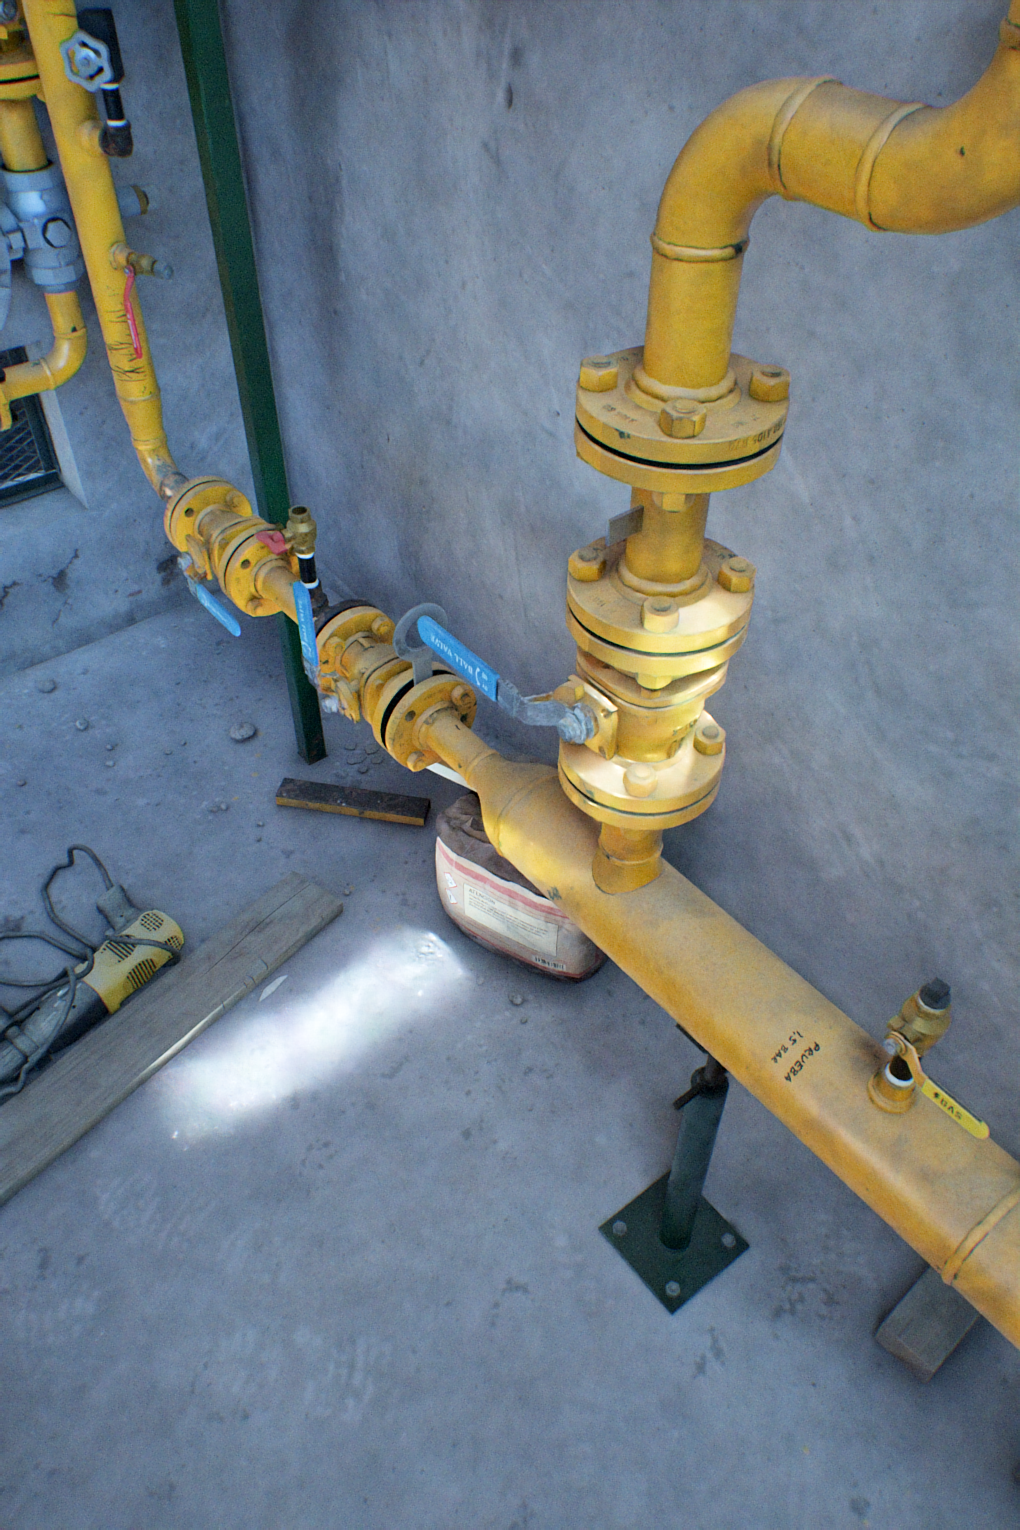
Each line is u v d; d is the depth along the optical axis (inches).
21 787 83.51
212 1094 65.97
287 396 93.15
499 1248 59.72
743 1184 62.23
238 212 58.94
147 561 95.53
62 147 58.79
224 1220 60.73
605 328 59.96
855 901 63.98
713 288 29.70
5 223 67.07
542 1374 55.39
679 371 31.25
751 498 56.92
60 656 94.24
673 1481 52.19
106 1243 59.84
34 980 71.53
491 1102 65.67
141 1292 58.07
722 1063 43.51
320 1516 51.18
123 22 72.67
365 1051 68.01
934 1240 37.39
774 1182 62.32
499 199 62.18
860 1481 52.22
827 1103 39.86
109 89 55.71
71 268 70.51
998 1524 51.04
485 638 84.46
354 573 97.65
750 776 66.60
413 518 85.25
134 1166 62.85
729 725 66.10
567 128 55.97
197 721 88.65
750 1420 53.99
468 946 73.49
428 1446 53.17
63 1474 52.31
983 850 54.83
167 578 97.73
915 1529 50.90
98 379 84.39
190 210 81.76
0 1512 51.25
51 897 76.24
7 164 66.44
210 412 91.52
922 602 51.33
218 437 93.20
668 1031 69.05
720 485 31.70
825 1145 40.02
